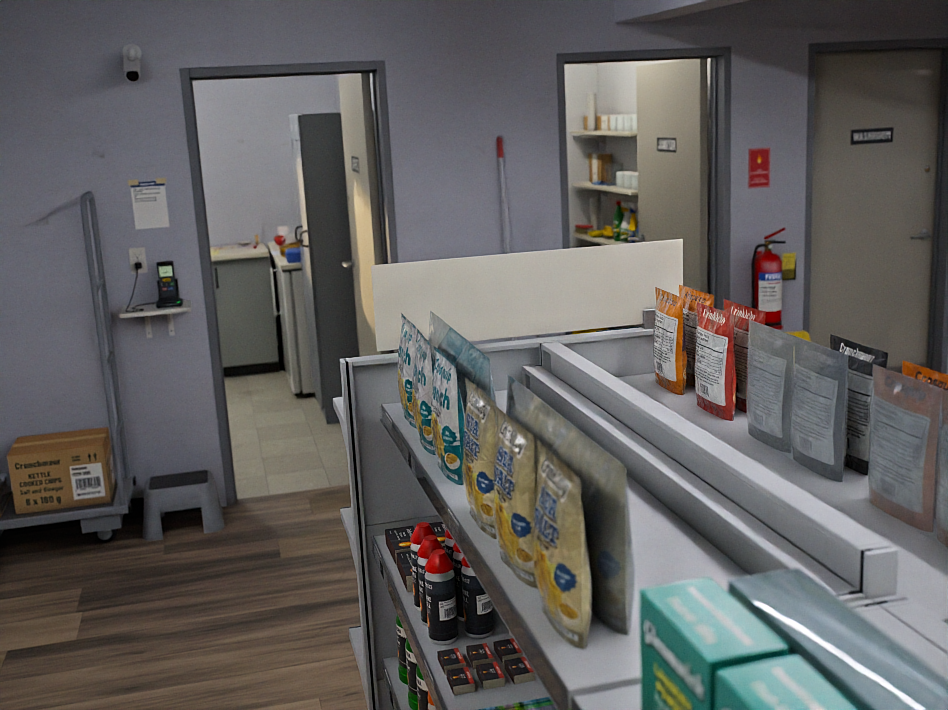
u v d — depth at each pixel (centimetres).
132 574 438.2
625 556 128.9
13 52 447.1
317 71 479.2
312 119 598.3
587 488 128.6
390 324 228.2
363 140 513.3
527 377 233.8
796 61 536.4
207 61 466.9
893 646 82.3
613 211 741.7
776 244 554.9
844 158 566.1
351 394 227.3
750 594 92.0
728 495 156.3
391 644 243.8
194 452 501.4
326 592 412.5
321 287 619.3
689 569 141.2
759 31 528.1
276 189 793.2
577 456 135.2
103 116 461.0
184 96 467.4
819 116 557.4
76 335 477.1
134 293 479.6
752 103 535.2
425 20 486.6
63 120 457.4
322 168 605.3
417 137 496.8
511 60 500.3
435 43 489.9
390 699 230.1
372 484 234.6
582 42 507.0
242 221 791.9
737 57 528.1
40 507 450.0
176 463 500.3
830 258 576.5
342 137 604.5
